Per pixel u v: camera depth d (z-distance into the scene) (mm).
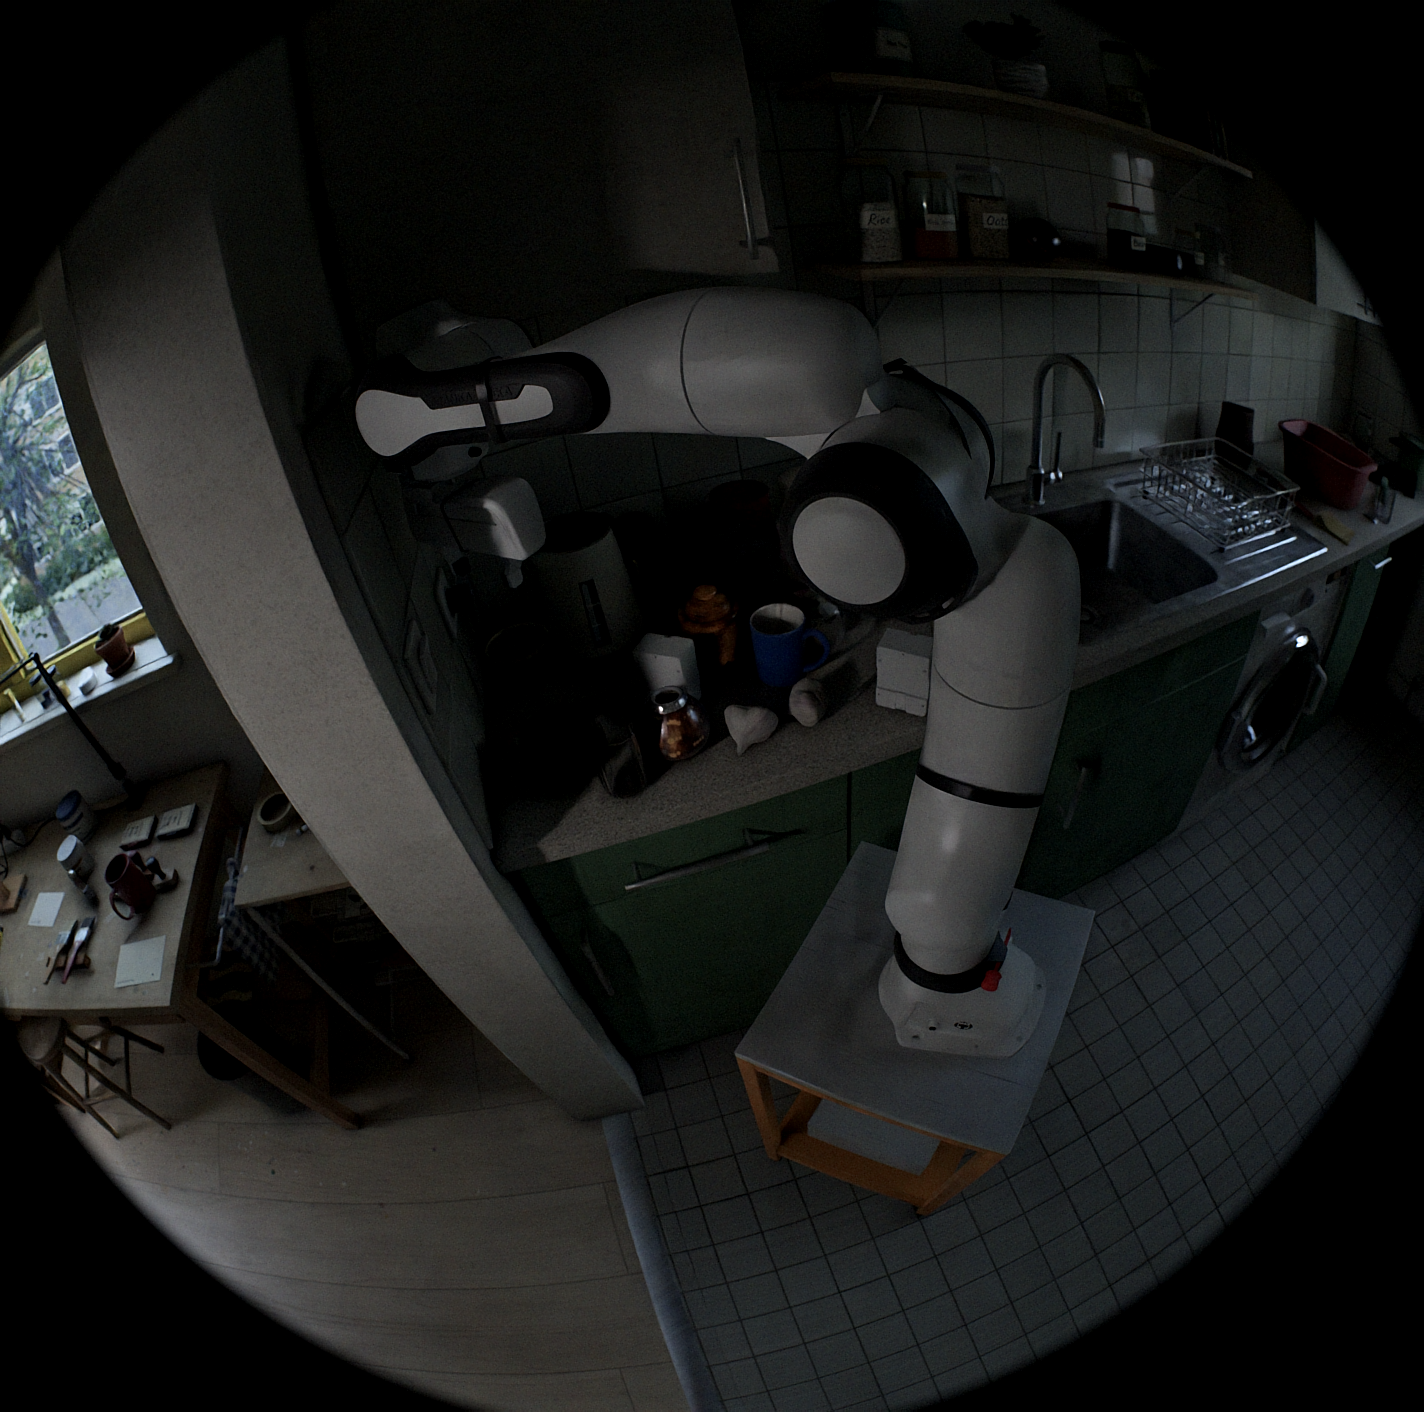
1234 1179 826
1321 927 1228
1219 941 1344
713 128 666
